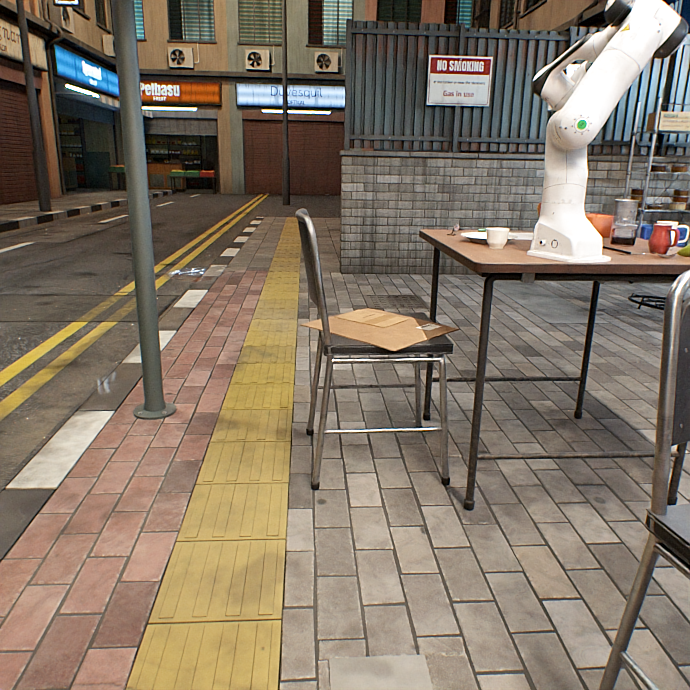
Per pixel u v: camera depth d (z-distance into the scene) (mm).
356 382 2802
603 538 1651
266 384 2745
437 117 5331
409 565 1524
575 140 1473
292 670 1201
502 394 2686
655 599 1418
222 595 1407
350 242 5495
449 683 1178
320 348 2135
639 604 969
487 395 2670
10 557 1526
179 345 3308
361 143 5372
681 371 897
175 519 1699
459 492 1867
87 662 1208
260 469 1982
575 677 1197
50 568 1485
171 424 2309
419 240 5529
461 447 2167
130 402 2516
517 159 5381
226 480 1910
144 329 2288
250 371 2922
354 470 1992
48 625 1307
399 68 5193
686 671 1216
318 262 1676
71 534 1626
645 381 2887
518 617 1355
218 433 2239
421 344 1770
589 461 2081
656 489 913
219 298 4469
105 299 4342
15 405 2454
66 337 3405
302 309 4183
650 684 945
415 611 1366
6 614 1336
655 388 2793
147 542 1593
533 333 3688
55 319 3774
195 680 1175
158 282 5000
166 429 2266
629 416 2472
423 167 5346
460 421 2389
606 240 2014
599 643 1285
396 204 5422
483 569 1515
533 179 5440
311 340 3453
